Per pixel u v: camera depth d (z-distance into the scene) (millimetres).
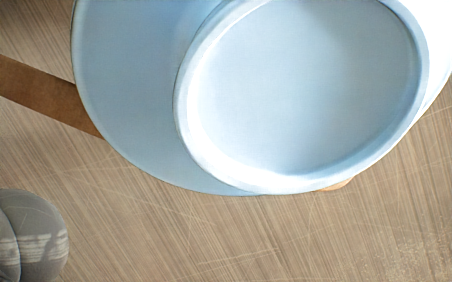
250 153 256
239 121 248
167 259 446
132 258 441
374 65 246
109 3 241
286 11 230
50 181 402
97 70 253
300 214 446
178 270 452
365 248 471
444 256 489
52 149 392
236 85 241
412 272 491
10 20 350
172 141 270
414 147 435
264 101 246
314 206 445
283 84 244
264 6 228
